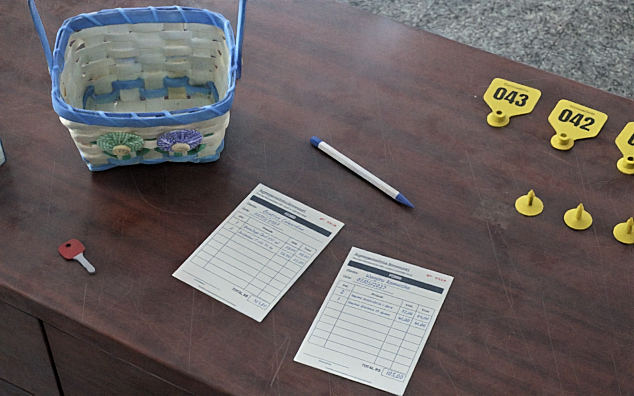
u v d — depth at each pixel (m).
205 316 1.144
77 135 1.205
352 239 1.207
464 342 1.118
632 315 1.135
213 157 1.271
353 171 1.272
